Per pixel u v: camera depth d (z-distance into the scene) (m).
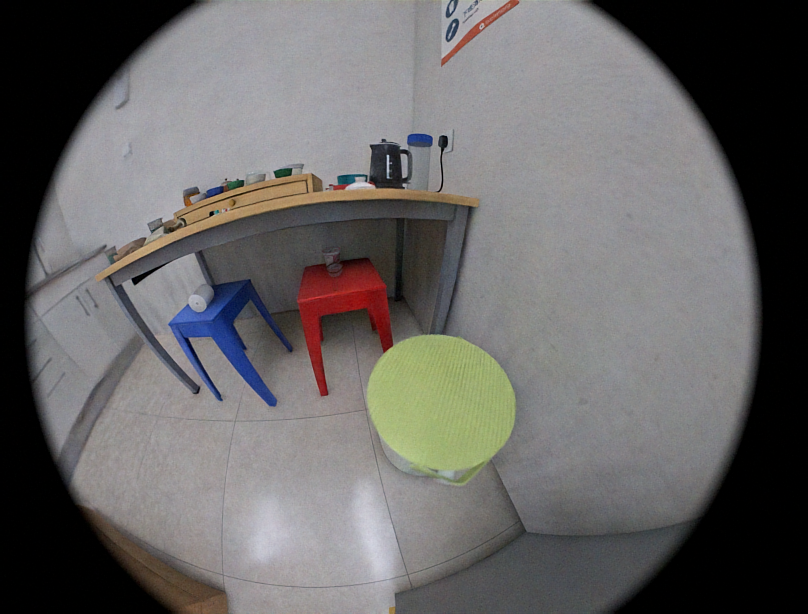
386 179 0.632
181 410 0.487
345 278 0.576
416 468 0.242
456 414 0.318
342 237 0.999
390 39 0.315
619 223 0.131
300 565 0.200
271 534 0.256
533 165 0.243
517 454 0.378
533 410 0.344
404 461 0.320
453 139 0.444
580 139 0.131
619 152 0.085
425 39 0.275
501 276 0.428
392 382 0.379
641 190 0.080
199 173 0.490
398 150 0.586
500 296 0.444
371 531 0.321
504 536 0.268
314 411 0.643
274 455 0.474
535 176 0.251
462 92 0.310
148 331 0.354
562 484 0.216
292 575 0.167
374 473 0.475
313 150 0.660
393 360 0.426
